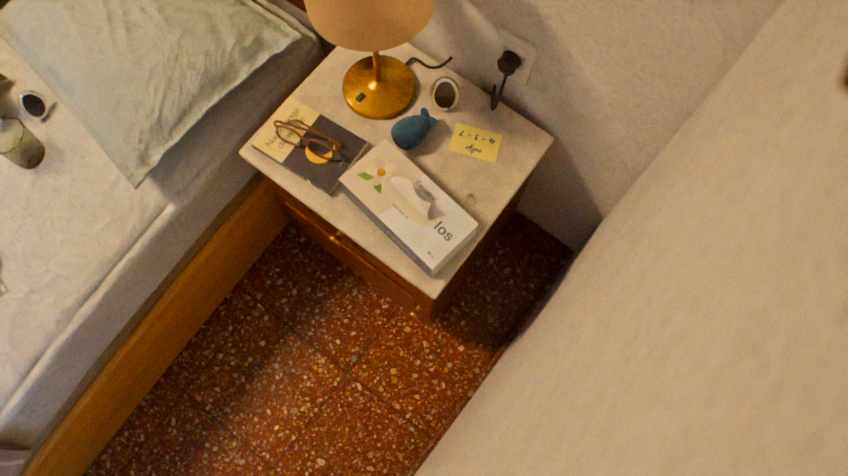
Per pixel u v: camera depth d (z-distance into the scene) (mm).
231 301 1621
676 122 914
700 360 212
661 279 367
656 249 452
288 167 1110
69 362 1141
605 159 1136
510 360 1110
